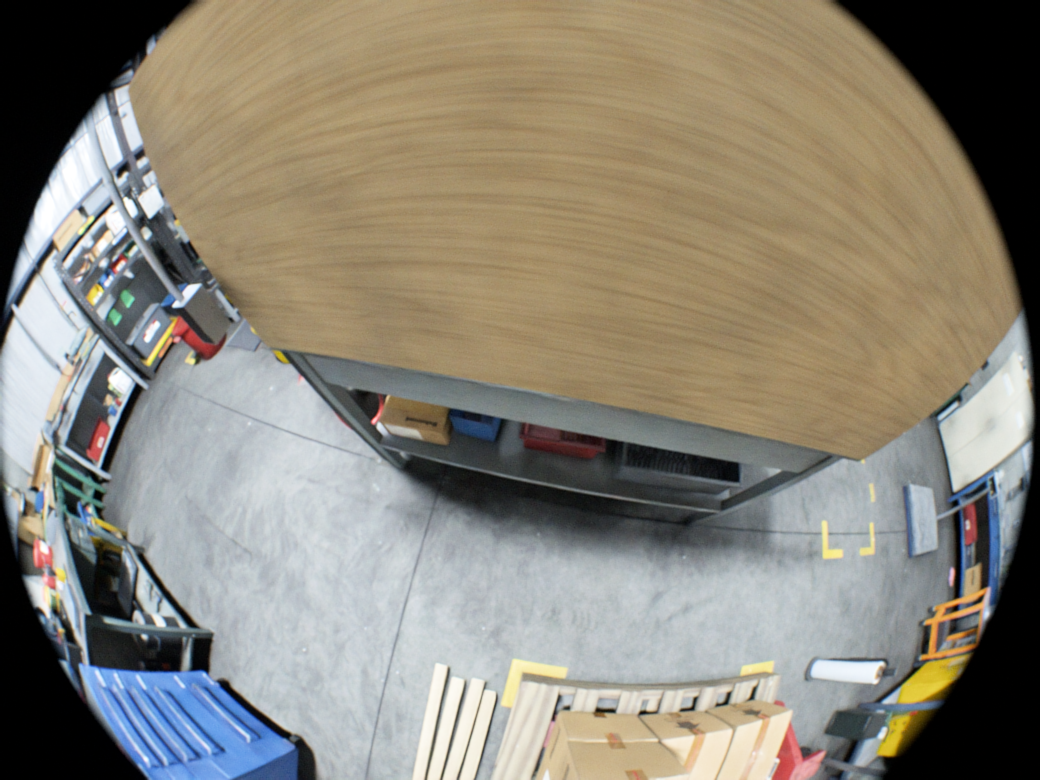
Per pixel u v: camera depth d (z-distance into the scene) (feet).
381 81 0.472
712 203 0.624
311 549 3.856
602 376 1.430
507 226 0.875
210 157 0.571
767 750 1.243
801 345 0.893
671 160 0.565
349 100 0.514
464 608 3.559
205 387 5.462
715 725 1.792
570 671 3.100
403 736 2.521
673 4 0.187
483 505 4.264
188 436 4.773
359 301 1.319
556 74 0.442
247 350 5.936
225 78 0.283
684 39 0.266
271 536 3.895
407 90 0.504
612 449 3.603
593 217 0.784
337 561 3.798
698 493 3.285
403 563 3.841
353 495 4.310
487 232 0.908
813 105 0.237
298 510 4.148
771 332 0.910
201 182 0.668
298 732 2.231
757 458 1.920
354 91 0.489
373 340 1.583
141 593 2.301
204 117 0.389
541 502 4.275
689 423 1.590
